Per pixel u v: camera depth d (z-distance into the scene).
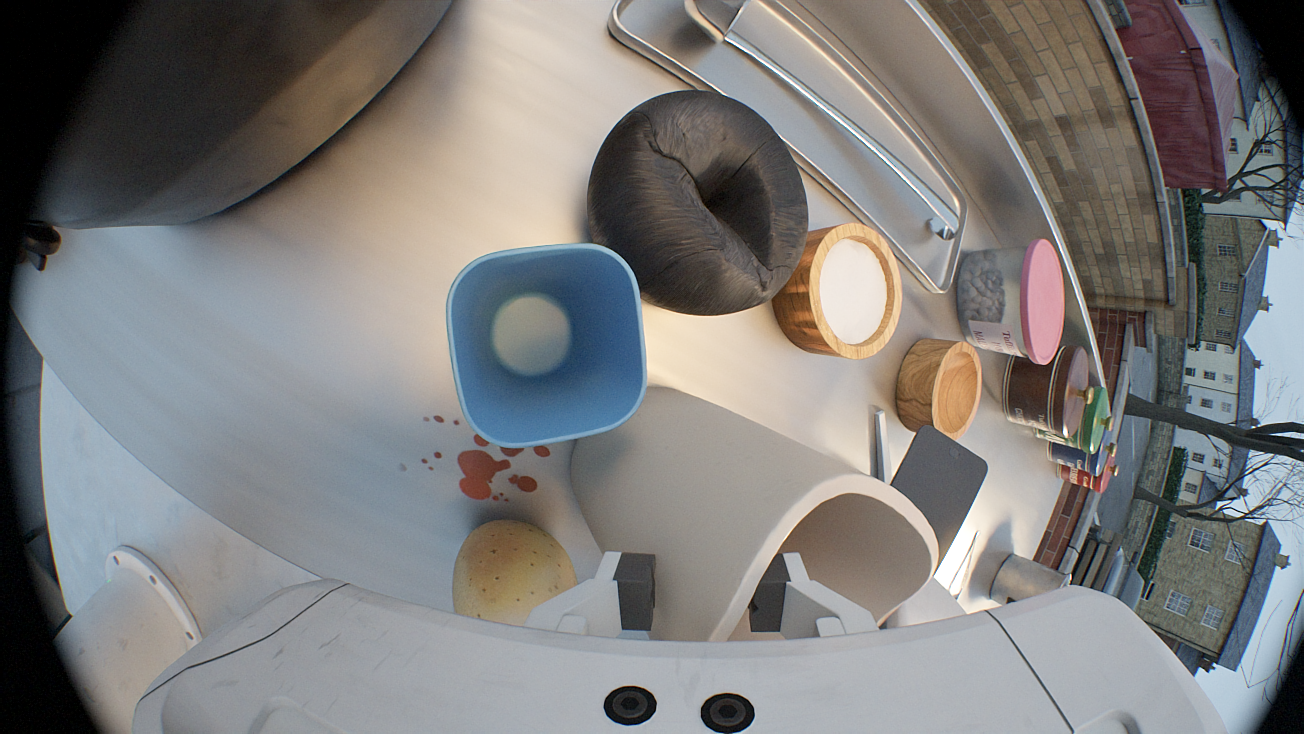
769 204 0.188
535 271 0.159
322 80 0.098
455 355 0.120
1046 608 0.059
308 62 0.082
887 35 0.239
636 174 0.162
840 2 0.230
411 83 0.168
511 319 0.214
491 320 0.207
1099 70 0.745
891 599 0.138
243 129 0.080
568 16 0.193
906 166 0.286
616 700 0.054
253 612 0.050
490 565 0.167
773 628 0.103
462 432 0.215
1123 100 0.760
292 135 0.112
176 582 0.143
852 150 0.285
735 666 0.062
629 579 0.104
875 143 0.274
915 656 0.058
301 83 0.088
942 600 0.154
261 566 0.182
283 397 0.169
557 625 0.082
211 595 0.160
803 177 0.274
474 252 0.203
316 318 0.173
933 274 0.341
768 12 0.238
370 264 0.181
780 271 0.198
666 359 0.255
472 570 0.165
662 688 0.057
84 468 0.090
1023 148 1.400
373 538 0.200
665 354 0.255
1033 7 0.732
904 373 0.335
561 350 0.228
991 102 0.247
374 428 0.195
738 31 0.233
